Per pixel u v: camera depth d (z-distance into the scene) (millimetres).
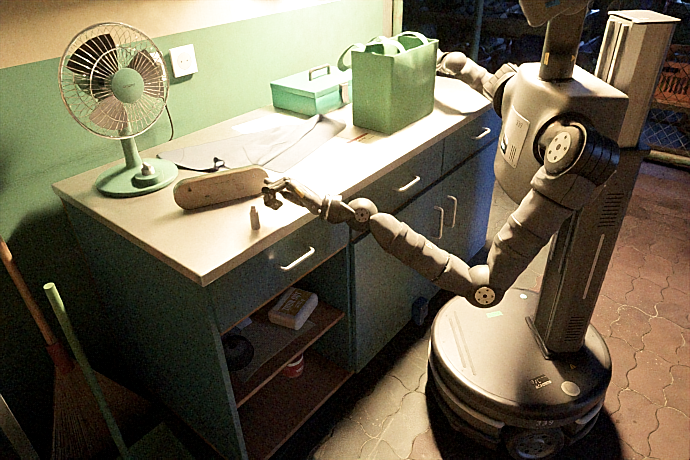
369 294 1529
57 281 1436
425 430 1542
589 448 1474
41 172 1305
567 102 964
